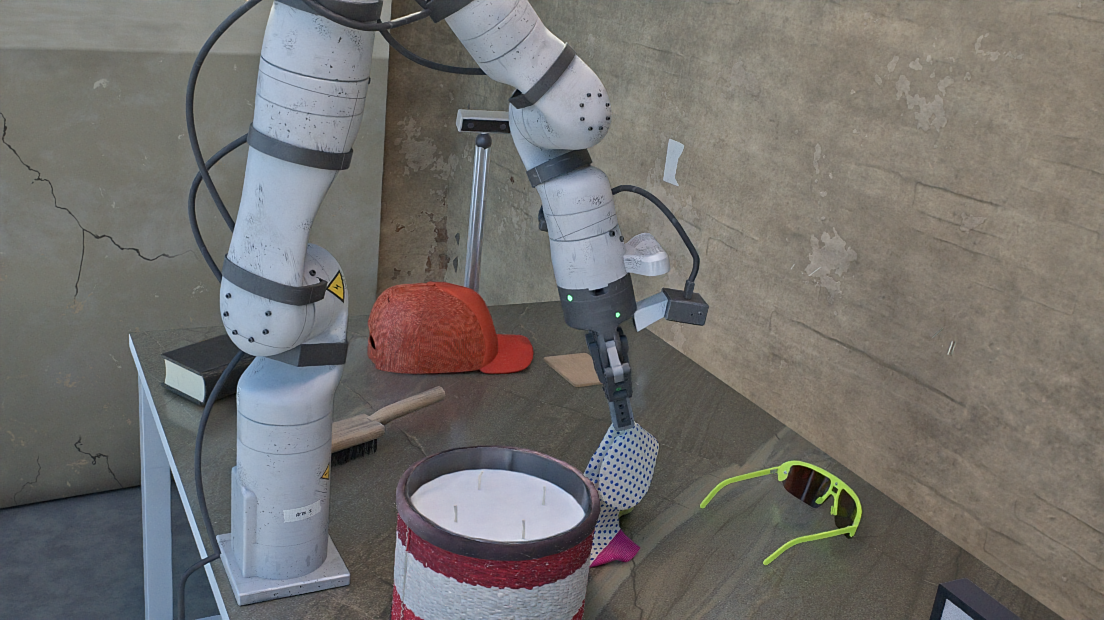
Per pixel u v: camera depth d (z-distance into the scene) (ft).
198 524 3.852
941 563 4.132
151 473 5.534
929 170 5.092
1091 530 4.579
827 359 5.796
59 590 7.350
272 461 3.367
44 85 7.285
